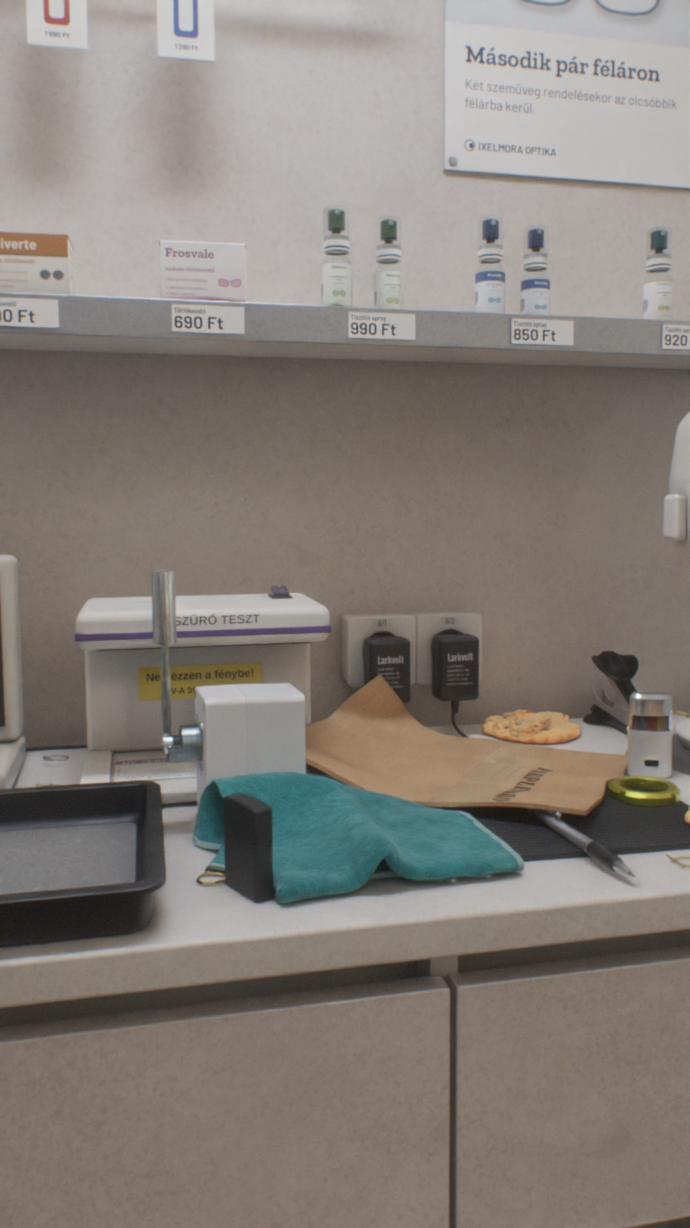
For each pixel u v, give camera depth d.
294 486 0.936
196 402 0.908
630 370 1.005
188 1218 0.519
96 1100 0.503
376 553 0.961
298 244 0.917
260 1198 0.528
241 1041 0.517
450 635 0.926
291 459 0.933
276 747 0.652
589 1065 0.567
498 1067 0.553
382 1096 0.539
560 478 0.998
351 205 0.925
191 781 0.733
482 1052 0.550
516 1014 0.553
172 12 0.816
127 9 0.865
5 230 0.858
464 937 0.525
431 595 0.977
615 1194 0.578
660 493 1.025
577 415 0.996
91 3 0.858
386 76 0.922
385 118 0.925
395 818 0.630
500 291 0.874
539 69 0.950
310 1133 0.531
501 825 0.657
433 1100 0.546
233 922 0.515
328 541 0.949
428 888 0.559
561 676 1.017
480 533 0.983
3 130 0.851
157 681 0.819
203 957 0.493
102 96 0.867
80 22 0.800
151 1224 0.515
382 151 0.927
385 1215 0.546
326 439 0.939
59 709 0.905
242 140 0.897
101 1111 0.504
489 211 0.956
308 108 0.908
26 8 0.791
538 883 0.566
